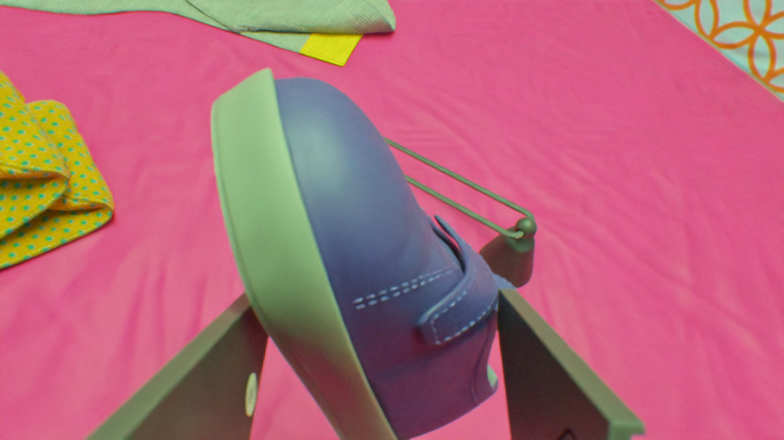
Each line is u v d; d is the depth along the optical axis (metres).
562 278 0.364
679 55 0.555
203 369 0.089
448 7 0.544
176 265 0.326
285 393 0.291
